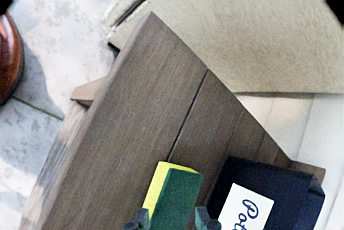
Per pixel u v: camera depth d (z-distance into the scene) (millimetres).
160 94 231
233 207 281
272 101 733
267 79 615
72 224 189
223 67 673
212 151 311
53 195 177
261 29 428
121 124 206
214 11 443
